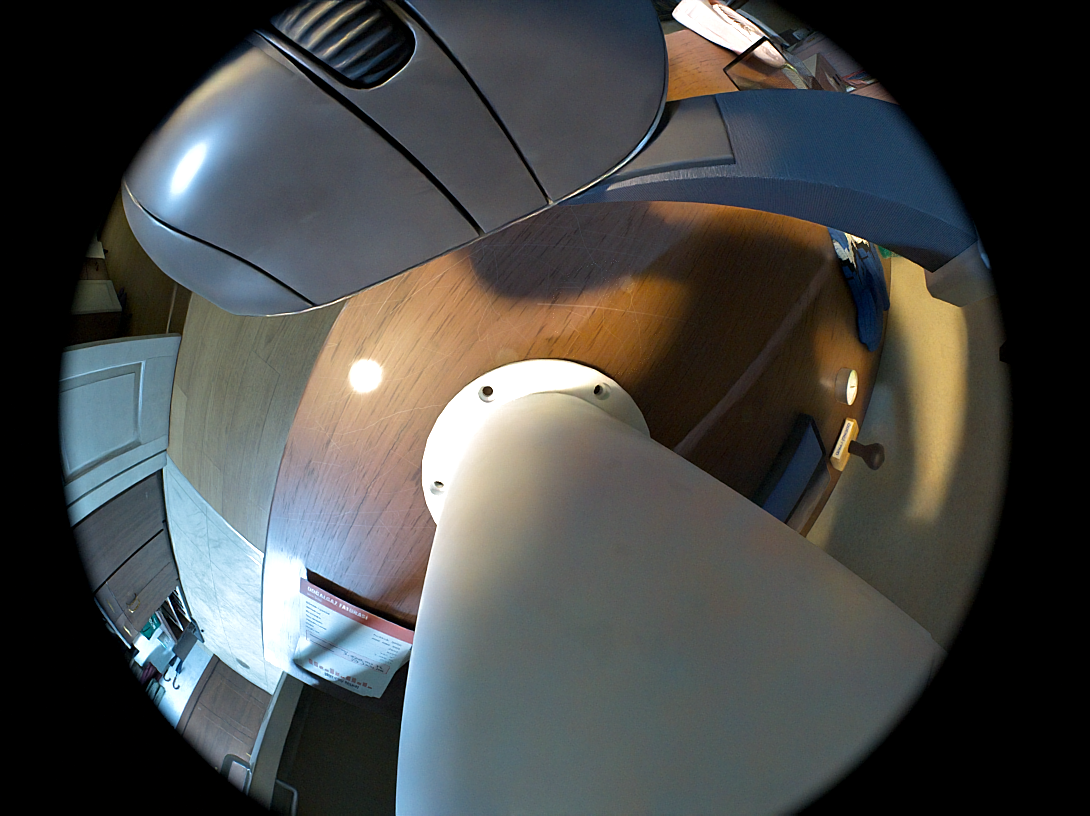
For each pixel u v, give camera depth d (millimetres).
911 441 147
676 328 149
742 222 139
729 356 160
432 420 140
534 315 136
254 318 684
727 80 99
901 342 185
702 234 138
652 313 145
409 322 128
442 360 135
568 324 140
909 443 150
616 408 143
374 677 178
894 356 198
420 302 126
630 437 73
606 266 136
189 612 825
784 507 191
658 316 146
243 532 843
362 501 144
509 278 130
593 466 54
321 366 124
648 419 159
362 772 295
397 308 125
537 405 110
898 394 184
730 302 151
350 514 144
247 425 762
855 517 199
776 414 179
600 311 141
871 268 147
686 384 158
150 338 382
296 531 141
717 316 152
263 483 823
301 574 148
